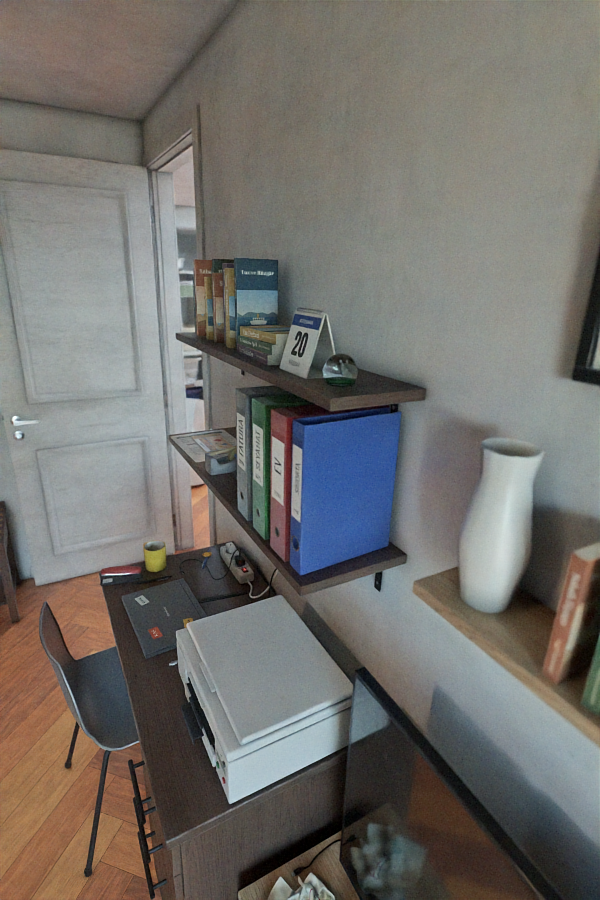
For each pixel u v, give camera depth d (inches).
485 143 29.87
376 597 47.86
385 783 34.55
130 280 105.53
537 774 33.19
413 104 34.60
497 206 29.75
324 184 45.80
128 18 60.44
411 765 31.32
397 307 39.14
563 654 23.79
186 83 74.85
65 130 96.48
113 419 113.48
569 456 27.89
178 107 79.75
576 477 27.69
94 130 98.73
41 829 66.52
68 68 76.01
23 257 95.43
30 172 91.97
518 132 27.86
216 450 65.32
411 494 40.88
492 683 35.71
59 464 110.69
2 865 62.38
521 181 28.12
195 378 205.16
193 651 50.29
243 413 44.04
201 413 168.13
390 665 47.36
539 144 26.87
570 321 26.73
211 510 94.23
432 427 37.51
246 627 52.92
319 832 49.54
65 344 103.70
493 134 29.30
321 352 41.73
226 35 59.99
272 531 41.89
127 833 66.36
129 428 115.92
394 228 38.15
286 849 47.69
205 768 44.73
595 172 24.51
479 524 27.99
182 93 77.09
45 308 99.89
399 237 37.79
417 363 37.99
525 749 33.82
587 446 26.87
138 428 116.95
